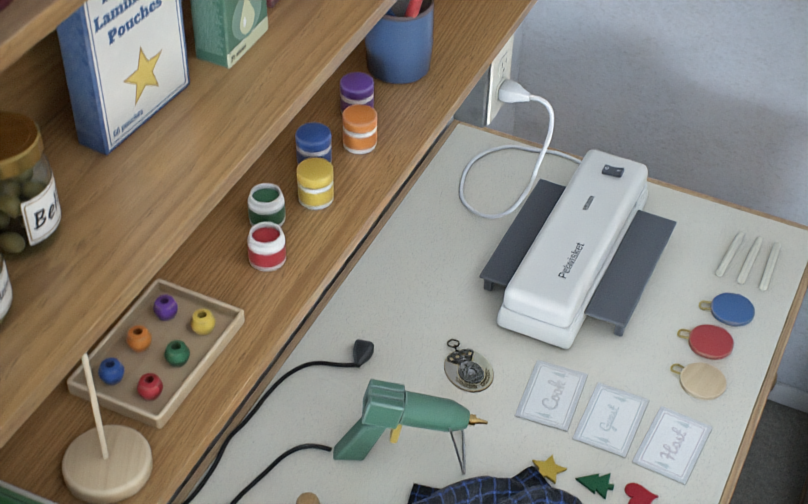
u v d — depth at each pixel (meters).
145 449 1.155
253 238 1.329
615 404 1.764
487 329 1.859
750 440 1.728
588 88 2.485
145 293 1.292
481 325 1.864
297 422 1.732
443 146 2.150
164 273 1.335
